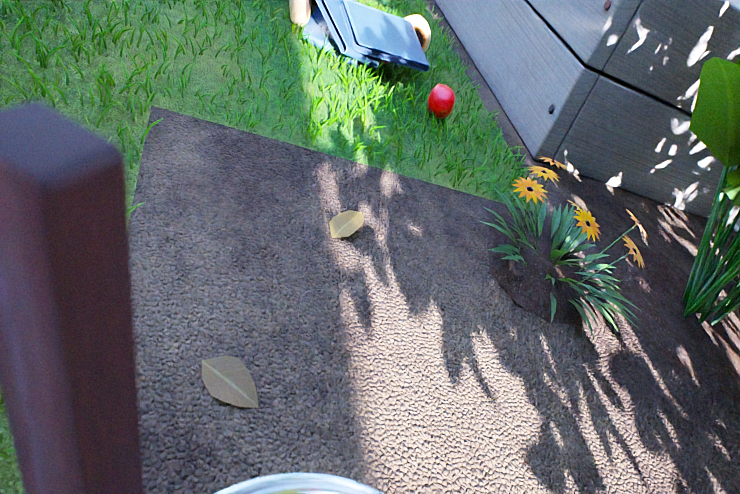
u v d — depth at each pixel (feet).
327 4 3.457
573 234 3.011
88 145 0.374
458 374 2.073
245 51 3.126
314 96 2.980
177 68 2.685
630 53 3.555
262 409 1.608
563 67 3.725
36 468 0.504
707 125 2.715
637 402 2.455
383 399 1.833
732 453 2.508
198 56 2.855
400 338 2.069
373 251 2.364
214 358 1.643
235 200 2.197
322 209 2.411
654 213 4.296
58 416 0.440
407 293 2.270
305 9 3.592
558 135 3.830
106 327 0.429
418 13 5.247
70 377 0.410
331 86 3.301
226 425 1.524
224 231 2.048
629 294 3.109
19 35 2.171
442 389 1.983
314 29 3.639
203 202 2.106
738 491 2.333
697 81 3.826
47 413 0.448
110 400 0.465
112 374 0.456
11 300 0.402
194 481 1.382
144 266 1.774
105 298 0.417
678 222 4.405
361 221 2.439
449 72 4.372
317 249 2.211
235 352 1.703
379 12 3.769
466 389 2.036
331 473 1.564
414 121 3.479
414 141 3.280
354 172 2.740
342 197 2.542
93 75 2.350
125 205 0.404
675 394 2.638
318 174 2.586
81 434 0.444
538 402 2.162
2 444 1.249
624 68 3.615
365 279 2.214
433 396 1.940
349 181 2.662
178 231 1.945
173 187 2.090
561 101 3.702
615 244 3.547
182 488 1.357
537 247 2.956
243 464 1.469
